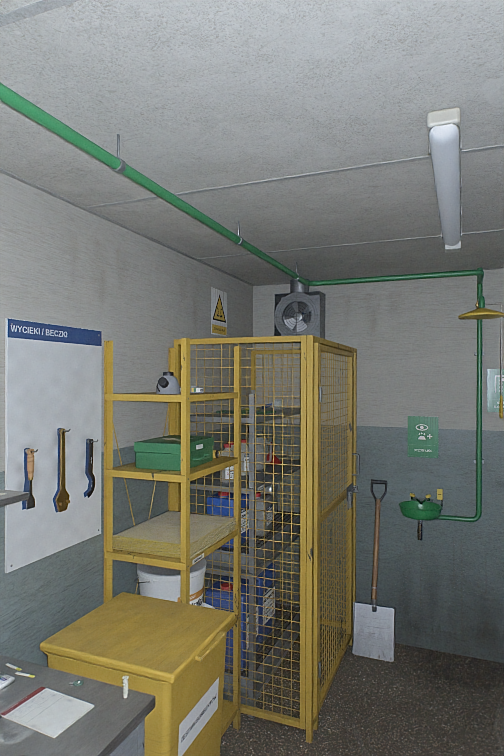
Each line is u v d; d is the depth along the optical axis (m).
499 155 1.687
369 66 1.211
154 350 2.745
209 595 2.989
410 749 2.587
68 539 2.133
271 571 3.381
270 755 2.543
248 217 2.337
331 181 1.912
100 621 1.977
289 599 3.923
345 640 3.478
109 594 2.361
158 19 1.055
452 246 2.718
